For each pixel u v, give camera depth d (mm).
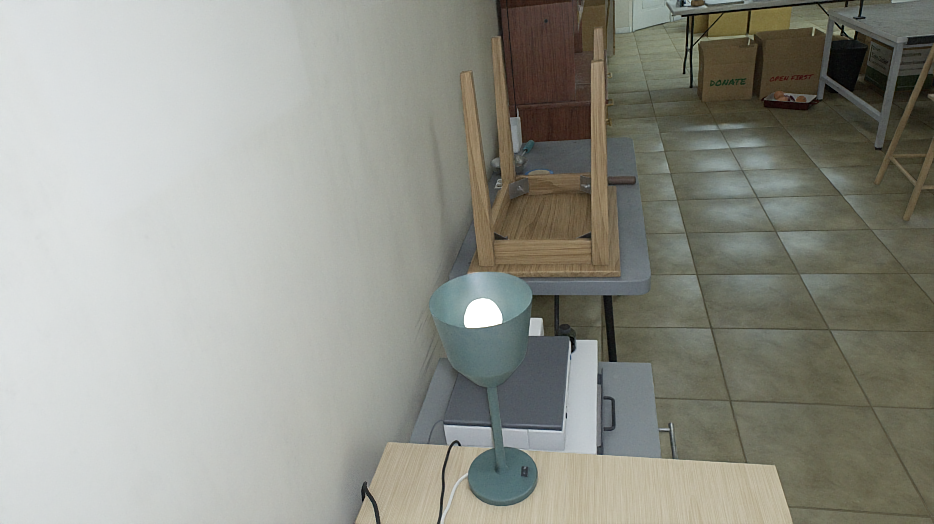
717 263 3061
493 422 1021
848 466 1907
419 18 1619
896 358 2307
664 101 5708
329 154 1081
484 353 877
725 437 2068
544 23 2773
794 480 1886
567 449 1205
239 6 820
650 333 2623
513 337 878
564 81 2878
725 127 4857
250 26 845
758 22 7842
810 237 3178
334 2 1109
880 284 2738
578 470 1087
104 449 591
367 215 1250
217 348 765
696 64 6852
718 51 5294
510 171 2117
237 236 809
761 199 3640
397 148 1436
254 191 849
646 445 1300
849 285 2759
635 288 1624
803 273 2890
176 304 693
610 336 1864
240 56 820
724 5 5572
